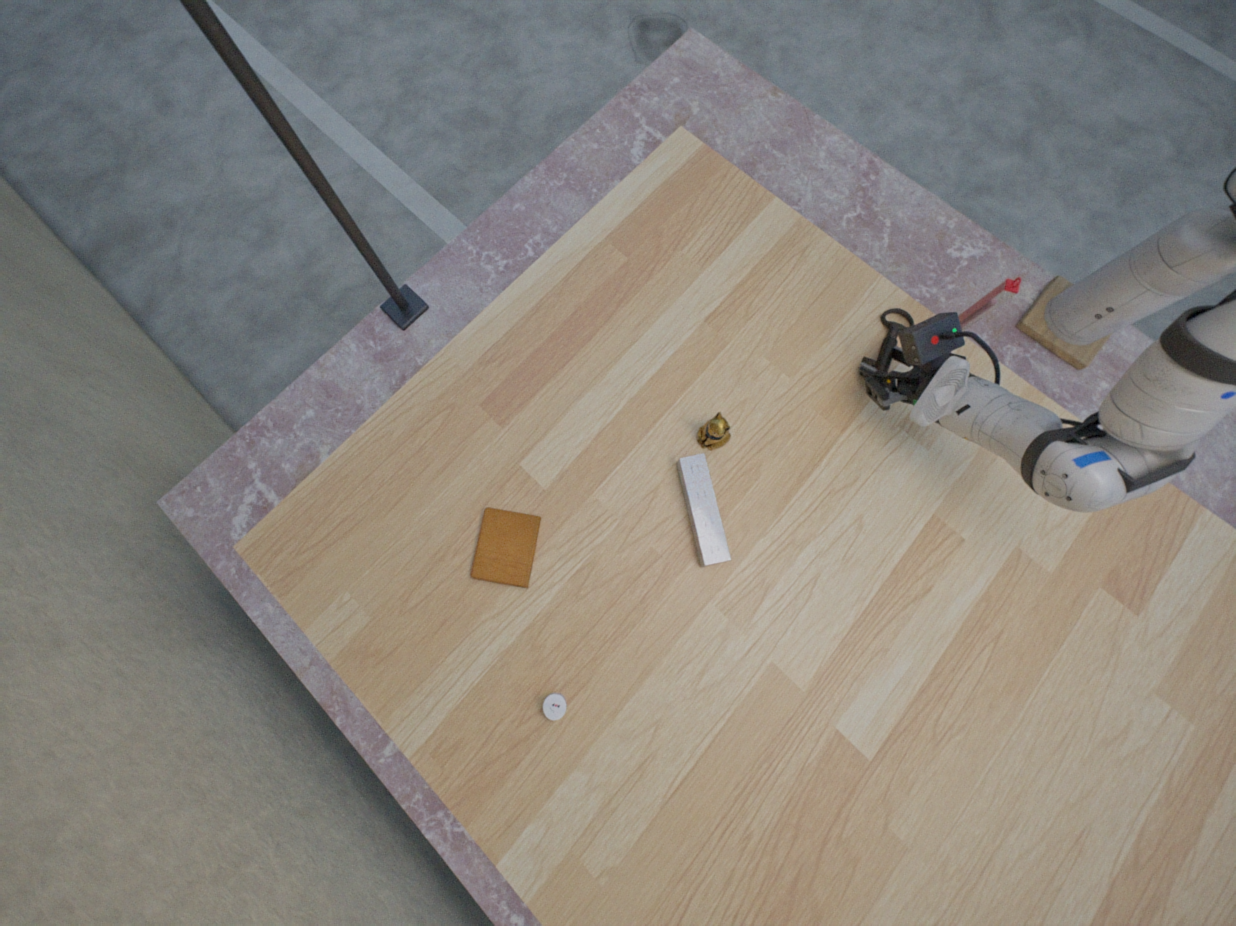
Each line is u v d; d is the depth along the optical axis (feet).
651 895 2.152
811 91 6.973
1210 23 7.205
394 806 2.840
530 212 3.064
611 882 2.165
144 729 2.034
